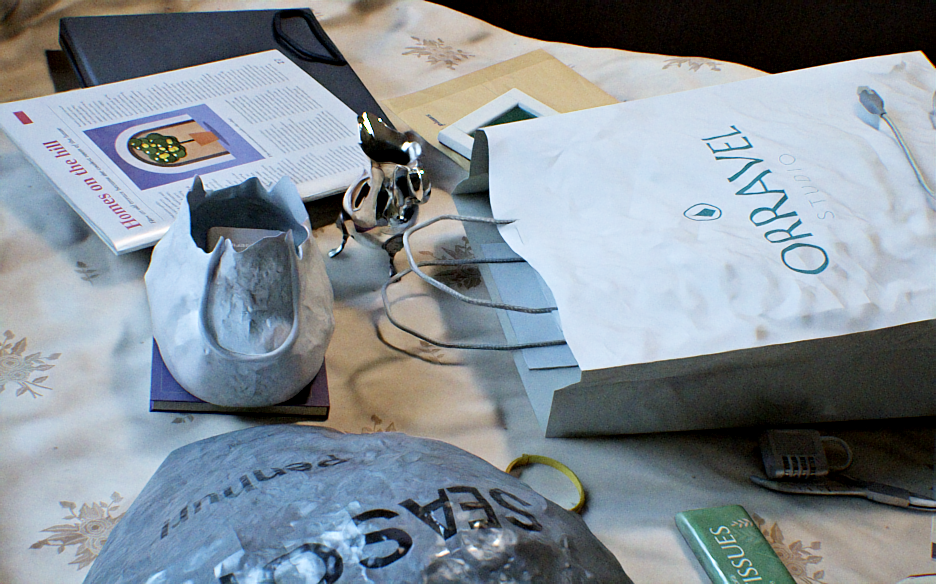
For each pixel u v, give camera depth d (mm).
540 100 1516
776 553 1062
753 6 2079
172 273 1097
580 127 1260
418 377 1169
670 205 1197
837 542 1082
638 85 1592
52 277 1206
